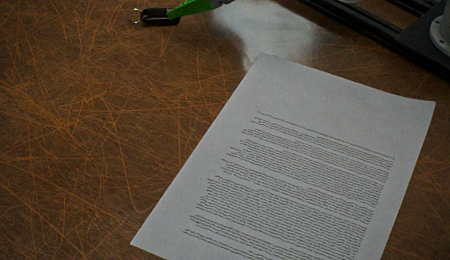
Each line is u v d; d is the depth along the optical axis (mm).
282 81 1235
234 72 1247
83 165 1079
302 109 1186
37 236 980
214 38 1313
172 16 1284
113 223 1003
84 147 1105
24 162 1077
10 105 1164
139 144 1115
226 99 1197
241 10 1378
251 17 1364
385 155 1118
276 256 973
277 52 1292
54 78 1216
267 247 984
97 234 988
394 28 1307
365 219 1024
